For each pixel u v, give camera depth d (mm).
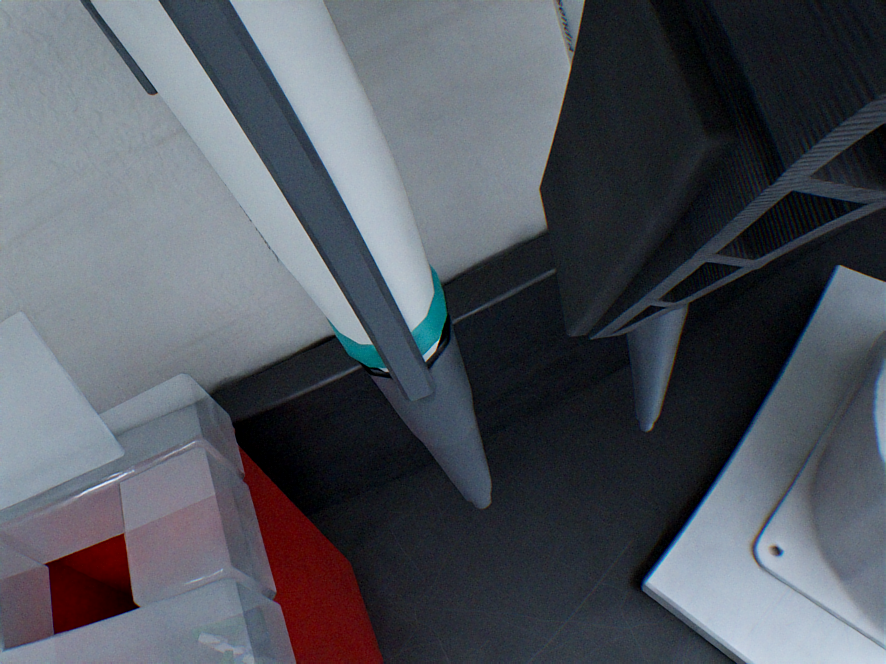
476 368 261
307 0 72
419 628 260
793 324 243
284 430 268
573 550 247
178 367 273
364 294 94
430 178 227
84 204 214
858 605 157
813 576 168
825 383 207
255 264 242
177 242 230
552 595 239
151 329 257
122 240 226
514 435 297
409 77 199
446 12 185
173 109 82
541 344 258
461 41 192
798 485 188
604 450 267
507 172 230
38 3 167
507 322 244
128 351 263
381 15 184
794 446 201
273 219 90
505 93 207
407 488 309
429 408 130
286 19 70
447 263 256
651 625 206
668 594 198
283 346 274
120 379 273
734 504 203
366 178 87
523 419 297
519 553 259
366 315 97
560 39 194
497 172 229
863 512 144
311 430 271
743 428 232
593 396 287
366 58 193
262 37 69
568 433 283
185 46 69
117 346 260
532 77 204
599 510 251
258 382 266
